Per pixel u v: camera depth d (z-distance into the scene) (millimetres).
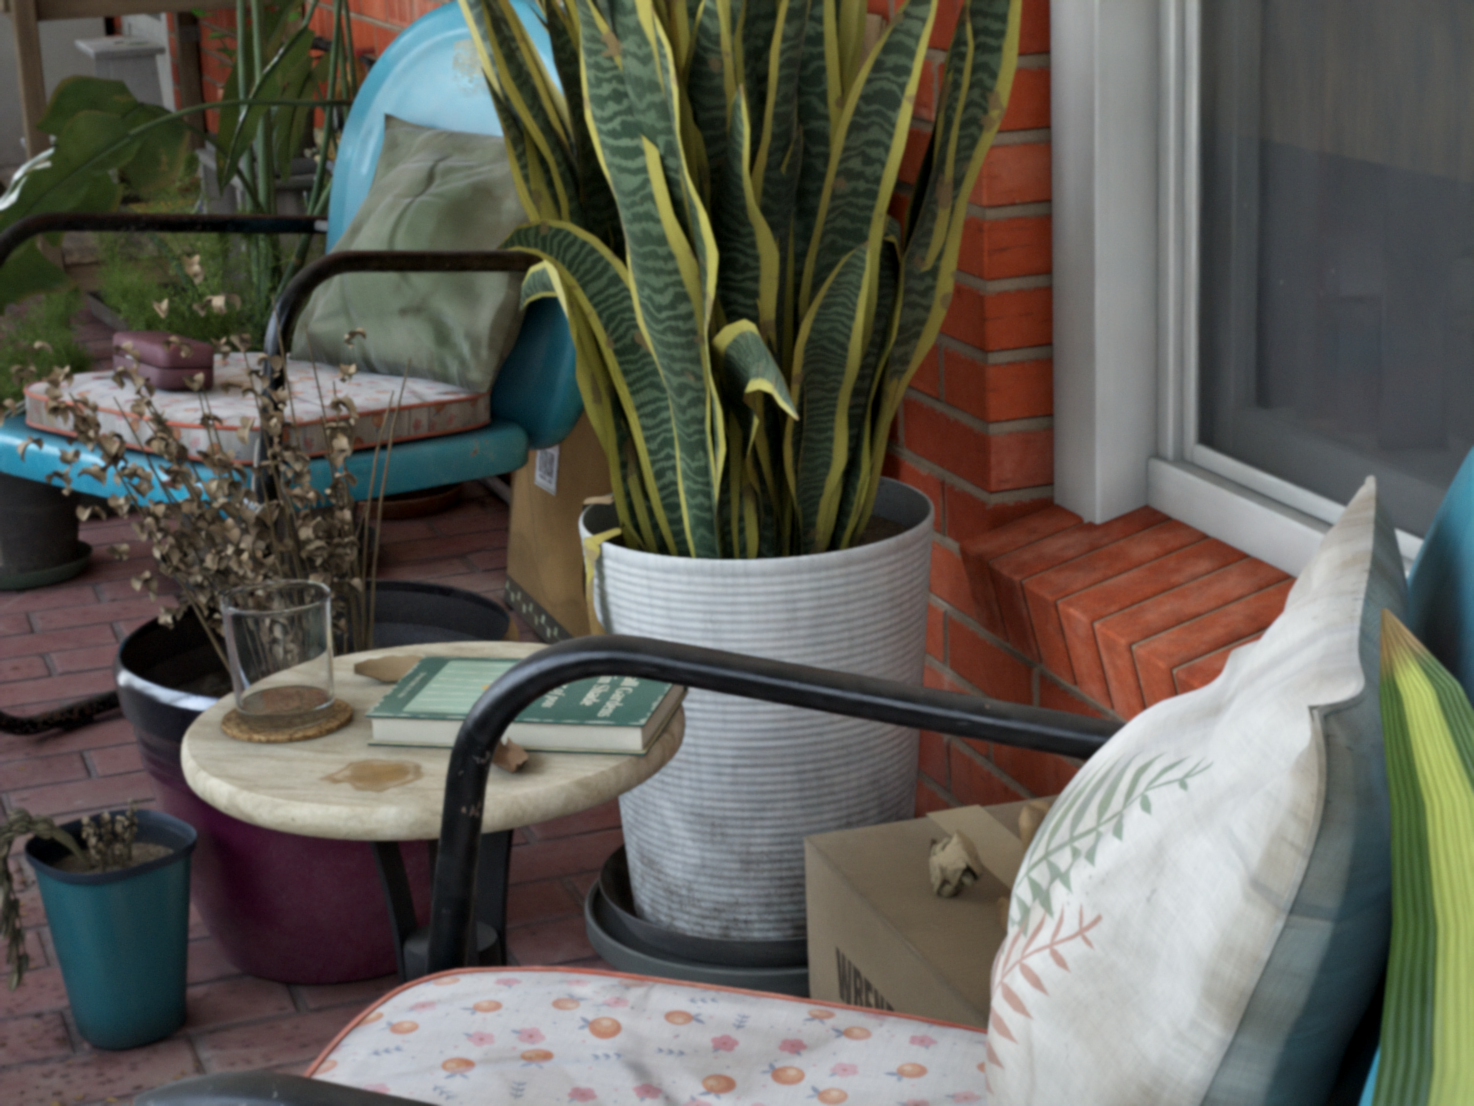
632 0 2121
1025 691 2625
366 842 2577
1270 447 2421
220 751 1940
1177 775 1177
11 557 4025
